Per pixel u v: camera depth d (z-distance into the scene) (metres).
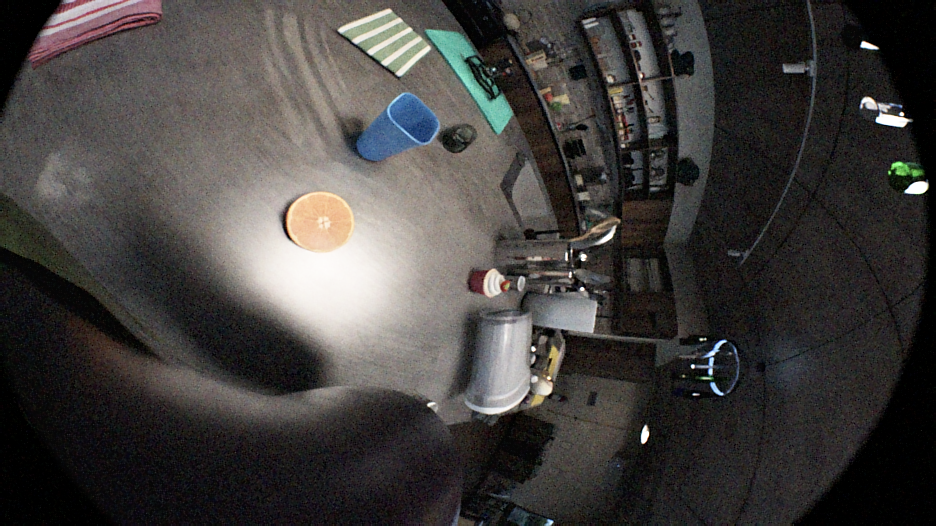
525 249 0.457
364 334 0.234
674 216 2.119
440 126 0.366
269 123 0.149
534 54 1.199
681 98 1.071
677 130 1.188
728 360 0.789
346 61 0.205
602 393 2.841
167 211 0.082
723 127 0.892
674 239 2.374
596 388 2.997
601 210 0.535
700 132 1.184
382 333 0.255
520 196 0.933
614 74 1.277
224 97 0.104
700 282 1.744
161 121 0.061
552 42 1.291
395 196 0.287
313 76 0.175
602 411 2.531
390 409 0.057
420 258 0.319
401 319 0.283
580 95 1.655
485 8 0.919
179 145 0.082
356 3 0.185
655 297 1.895
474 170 0.450
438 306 0.344
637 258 2.673
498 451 2.473
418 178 0.321
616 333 2.085
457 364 0.376
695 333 1.412
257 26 0.096
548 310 0.577
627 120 1.595
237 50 0.093
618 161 1.981
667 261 2.111
